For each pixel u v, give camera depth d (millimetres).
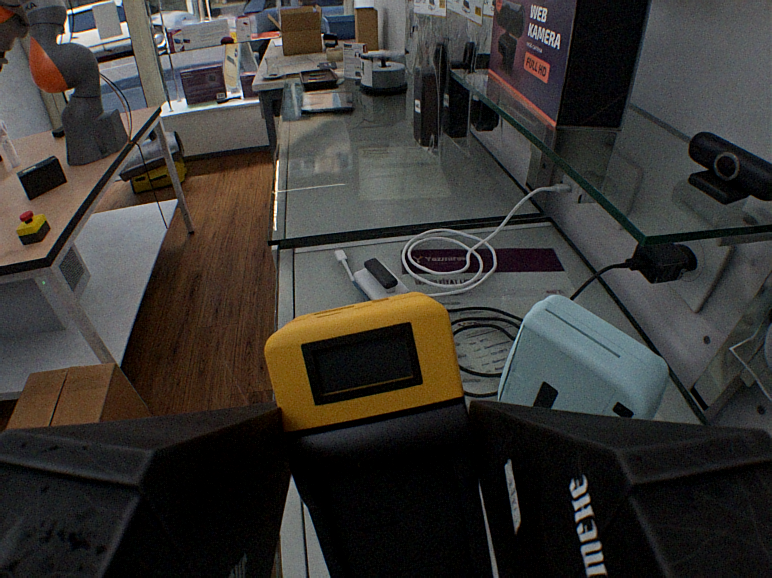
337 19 2447
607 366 246
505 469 90
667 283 423
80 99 1278
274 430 102
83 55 1206
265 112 1647
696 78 331
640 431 57
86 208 1160
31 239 969
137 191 2775
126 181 2715
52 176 1214
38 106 2791
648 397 236
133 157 2609
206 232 2367
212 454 63
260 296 1943
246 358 1661
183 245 2273
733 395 338
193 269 2105
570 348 261
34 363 1324
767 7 247
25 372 1290
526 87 391
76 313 1073
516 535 80
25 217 941
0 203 1191
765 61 258
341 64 1758
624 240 490
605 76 315
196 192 2753
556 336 268
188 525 52
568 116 338
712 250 345
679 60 346
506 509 88
